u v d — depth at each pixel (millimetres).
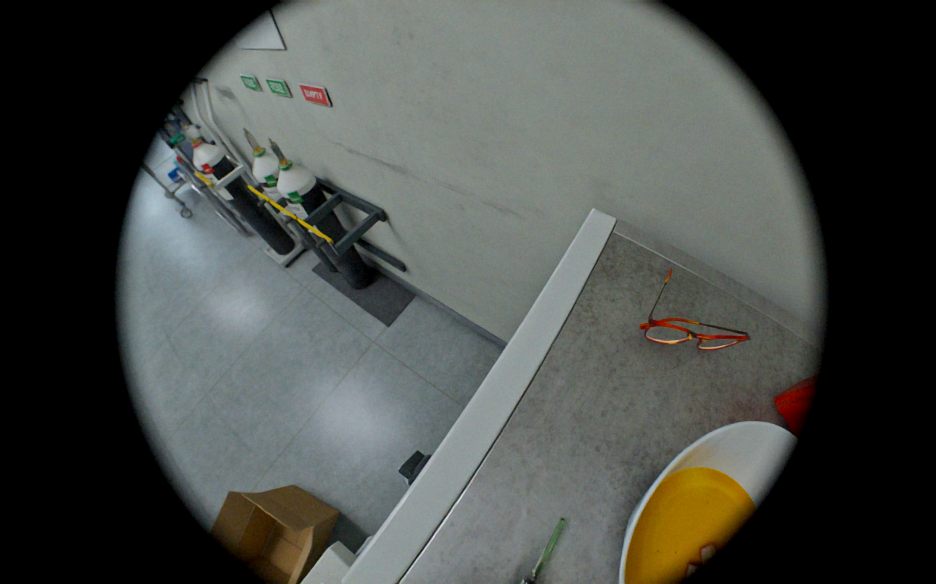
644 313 319
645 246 371
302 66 545
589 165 389
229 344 1335
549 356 296
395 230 992
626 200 397
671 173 323
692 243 378
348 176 869
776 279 323
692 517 178
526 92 353
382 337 1359
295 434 1125
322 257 1393
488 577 197
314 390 1226
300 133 817
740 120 229
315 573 259
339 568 264
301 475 1040
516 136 422
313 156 899
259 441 1101
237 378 1244
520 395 277
